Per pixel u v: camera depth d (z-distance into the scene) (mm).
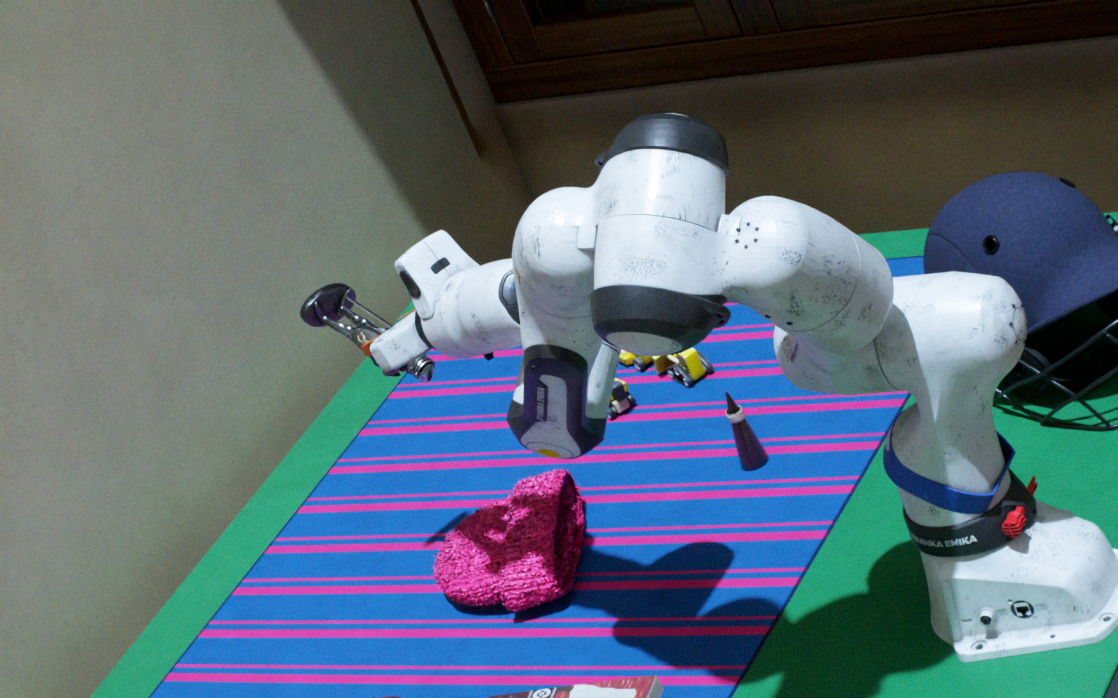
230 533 3772
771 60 4122
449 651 3347
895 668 3007
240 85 3929
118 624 3688
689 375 3641
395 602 3480
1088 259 3225
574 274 2702
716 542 3331
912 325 2816
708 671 3126
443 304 3037
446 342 3057
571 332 2819
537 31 4283
